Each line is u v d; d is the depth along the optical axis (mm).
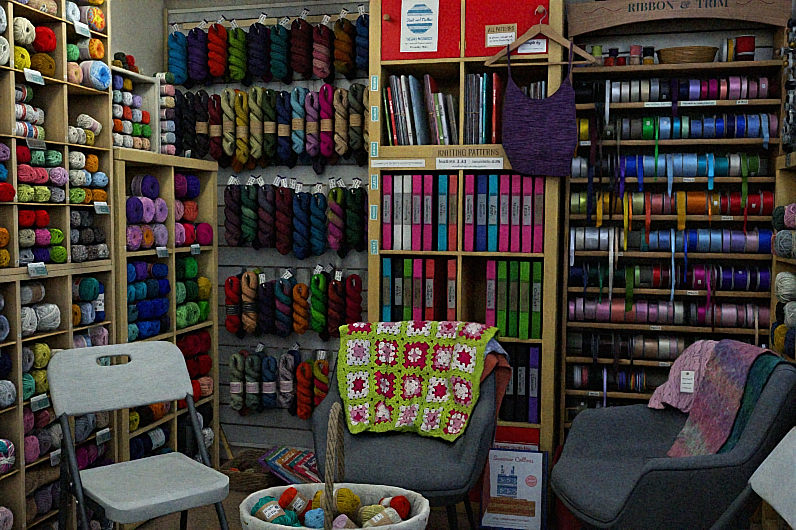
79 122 2744
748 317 3150
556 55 3056
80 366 2490
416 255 3639
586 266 3300
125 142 3057
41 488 2618
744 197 3092
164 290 3204
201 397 3590
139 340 3042
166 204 3227
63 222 2609
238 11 3769
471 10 3129
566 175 3048
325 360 3641
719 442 2363
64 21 2566
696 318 3214
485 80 3147
